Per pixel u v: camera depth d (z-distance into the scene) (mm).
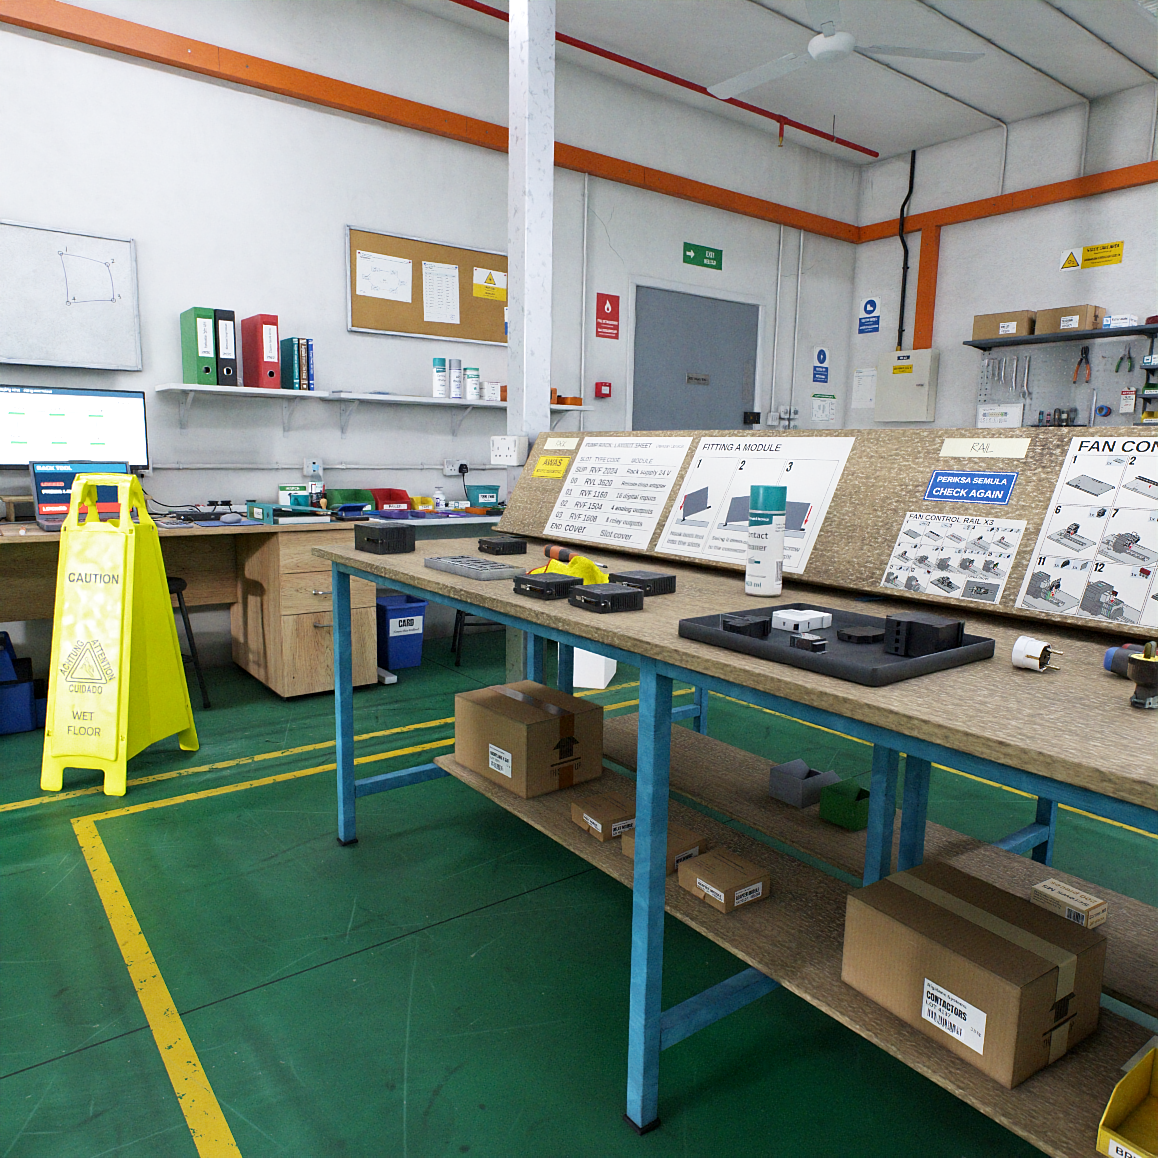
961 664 1069
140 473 3722
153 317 3730
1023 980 1199
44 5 3297
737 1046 1543
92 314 3581
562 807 2134
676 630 1249
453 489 4727
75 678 2604
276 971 1737
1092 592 1246
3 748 2960
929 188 6029
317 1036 1549
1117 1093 1120
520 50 2434
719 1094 1427
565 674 2667
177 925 1896
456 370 4357
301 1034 1553
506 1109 1386
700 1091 1433
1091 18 4214
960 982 1261
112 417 3504
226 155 3819
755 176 5794
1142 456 1273
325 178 4091
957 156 5852
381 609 4042
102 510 3291
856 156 6229
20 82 3344
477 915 1959
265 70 3799
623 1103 1403
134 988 1675
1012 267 5619
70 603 2615
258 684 3802
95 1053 1496
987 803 2643
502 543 2085
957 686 973
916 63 4733
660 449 2104
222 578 3892
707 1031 1581
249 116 3854
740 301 5854
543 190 2500
